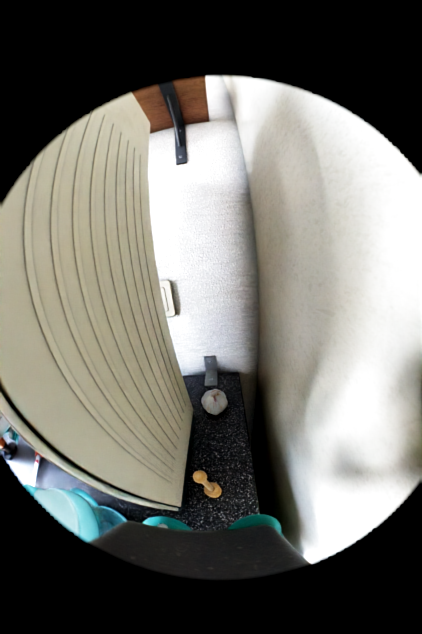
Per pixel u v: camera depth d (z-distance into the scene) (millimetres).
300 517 74
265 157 110
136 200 96
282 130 55
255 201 201
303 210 90
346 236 57
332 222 64
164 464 104
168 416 143
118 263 86
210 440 212
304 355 132
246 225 257
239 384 333
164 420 131
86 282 58
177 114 98
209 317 335
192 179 213
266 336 271
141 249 118
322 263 87
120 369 83
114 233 77
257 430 408
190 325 342
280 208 127
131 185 82
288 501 118
